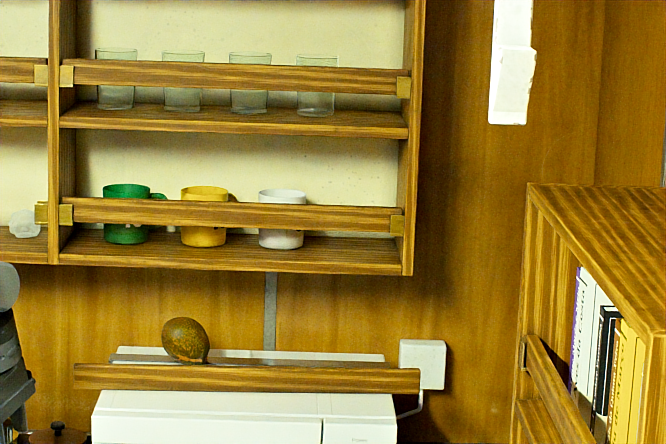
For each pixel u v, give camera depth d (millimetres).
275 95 2527
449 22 2518
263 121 2360
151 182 2551
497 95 928
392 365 2635
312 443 2219
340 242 2535
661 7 2129
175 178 2551
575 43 2530
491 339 2630
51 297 2594
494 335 2629
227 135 2538
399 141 2537
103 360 2619
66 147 2423
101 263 2380
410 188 2367
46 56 2504
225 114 2420
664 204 1822
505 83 920
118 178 2548
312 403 2295
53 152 2340
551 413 1749
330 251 2467
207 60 2512
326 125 2346
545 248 1936
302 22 2504
